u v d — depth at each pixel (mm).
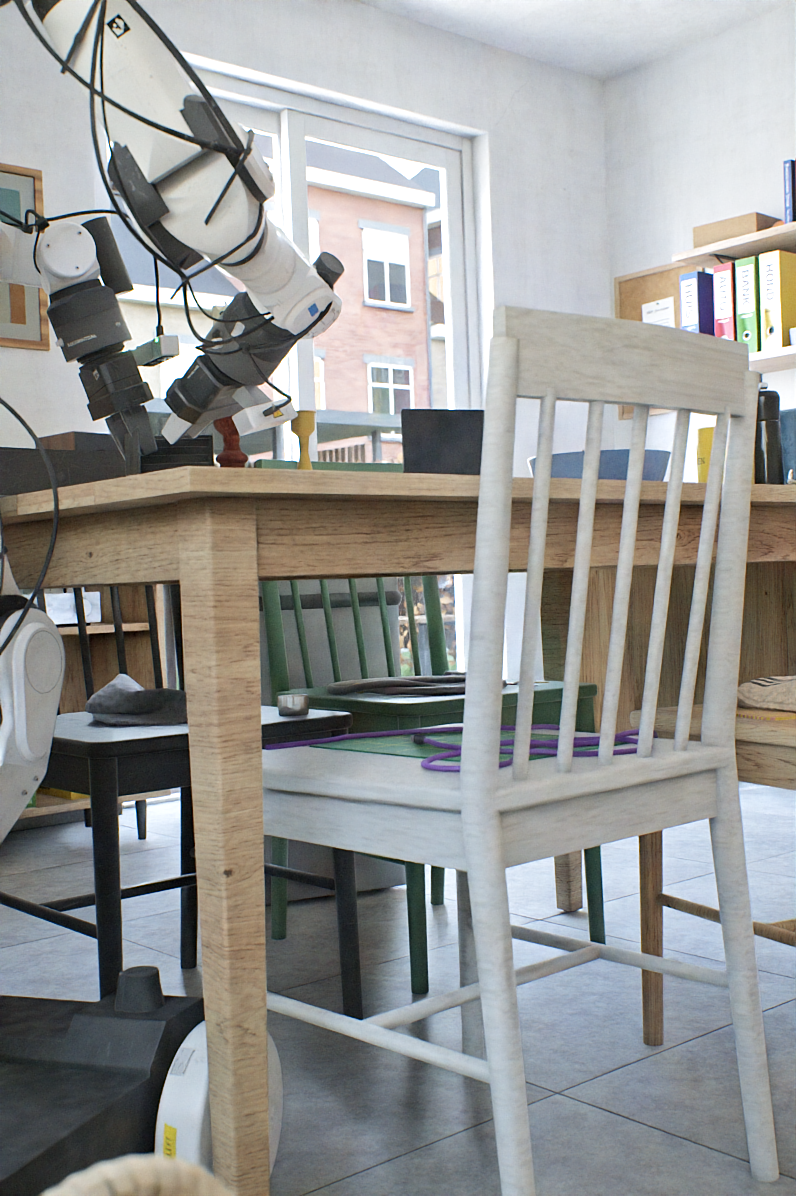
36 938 2558
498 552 1180
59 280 1659
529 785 1236
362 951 2378
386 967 2273
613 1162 1492
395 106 4665
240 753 1265
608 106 5352
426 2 4587
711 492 1391
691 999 2046
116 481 1268
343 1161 1520
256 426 1577
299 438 1837
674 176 5122
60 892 2945
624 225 5312
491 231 4957
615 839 1333
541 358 1194
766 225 4638
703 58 5005
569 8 4681
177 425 1657
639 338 1269
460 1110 1652
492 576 1181
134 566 1372
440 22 4754
